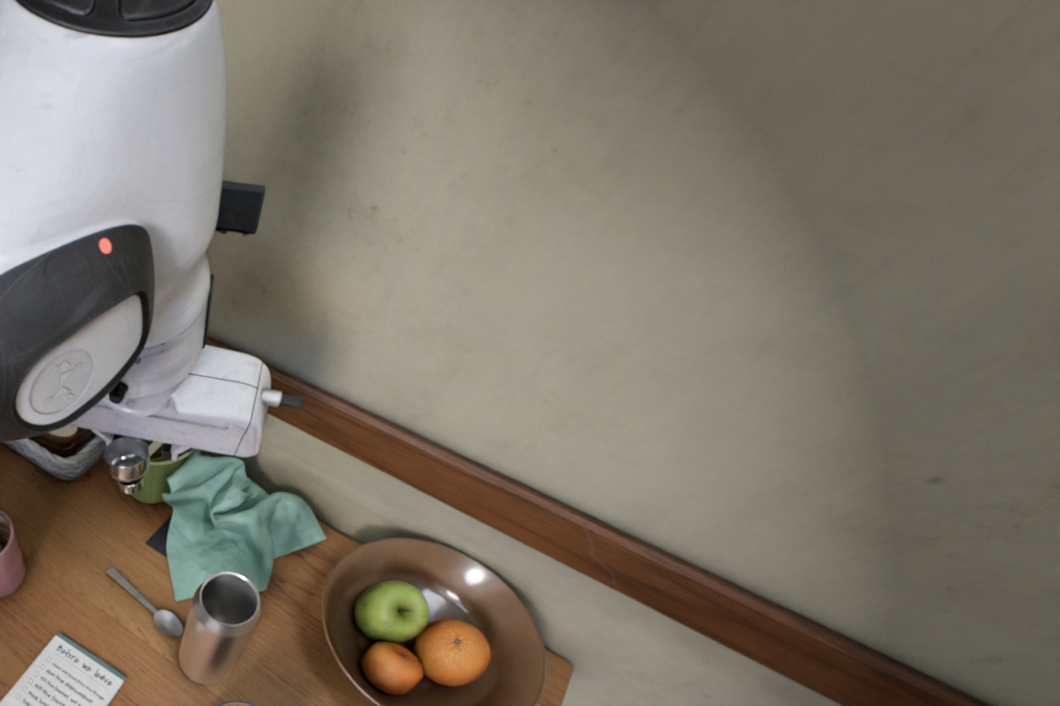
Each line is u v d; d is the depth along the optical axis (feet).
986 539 1.114
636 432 1.382
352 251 1.520
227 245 1.754
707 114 0.970
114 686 1.934
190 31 0.514
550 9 1.002
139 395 1.031
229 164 1.571
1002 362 0.951
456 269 1.387
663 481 1.419
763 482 1.285
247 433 1.184
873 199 0.921
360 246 1.497
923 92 0.828
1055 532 1.048
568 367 1.379
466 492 1.762
